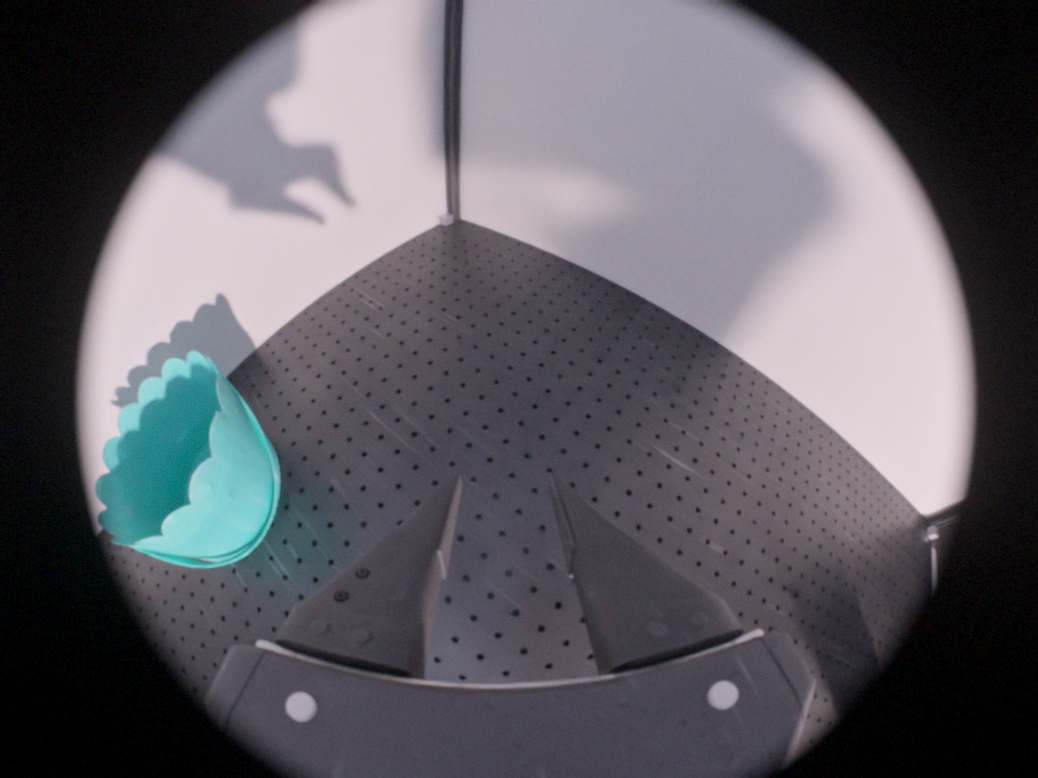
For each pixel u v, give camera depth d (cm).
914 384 22.9
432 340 38.9
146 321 18.8
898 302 20.3
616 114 28.9
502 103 34.7
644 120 27.7
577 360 38.9
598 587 7.5
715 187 29.1
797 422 37.1
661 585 7.2
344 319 40.0
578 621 23.5
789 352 36.4
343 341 37.9
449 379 35.9
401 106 32.0
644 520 28.9
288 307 38.2
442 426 32.7
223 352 31.2
